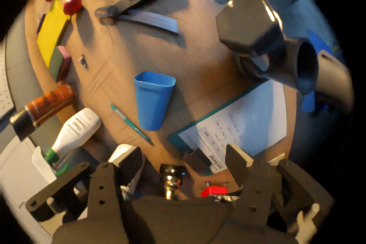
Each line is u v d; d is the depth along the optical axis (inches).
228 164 3.28
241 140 9.57
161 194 17.26
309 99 7.15
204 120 8.94
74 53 6.92
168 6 4.88
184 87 7.94
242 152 2.66
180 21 5.45
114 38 6.34
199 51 6.43
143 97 6.22
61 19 4.06
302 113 33.15
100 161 11.40
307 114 32.21
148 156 12.72
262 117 7.94
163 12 5.17
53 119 8.33
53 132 7.91
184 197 19.18
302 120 35.08
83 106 10.13
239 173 2.38
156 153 12.20
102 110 10.03
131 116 9.92
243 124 8.61
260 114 7.83
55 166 6.69
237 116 8.31
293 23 12.95
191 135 9.93
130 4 4.40
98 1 4.25
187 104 8.63
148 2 4.73
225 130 9.19
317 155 42.11
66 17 4.13
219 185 15.17
